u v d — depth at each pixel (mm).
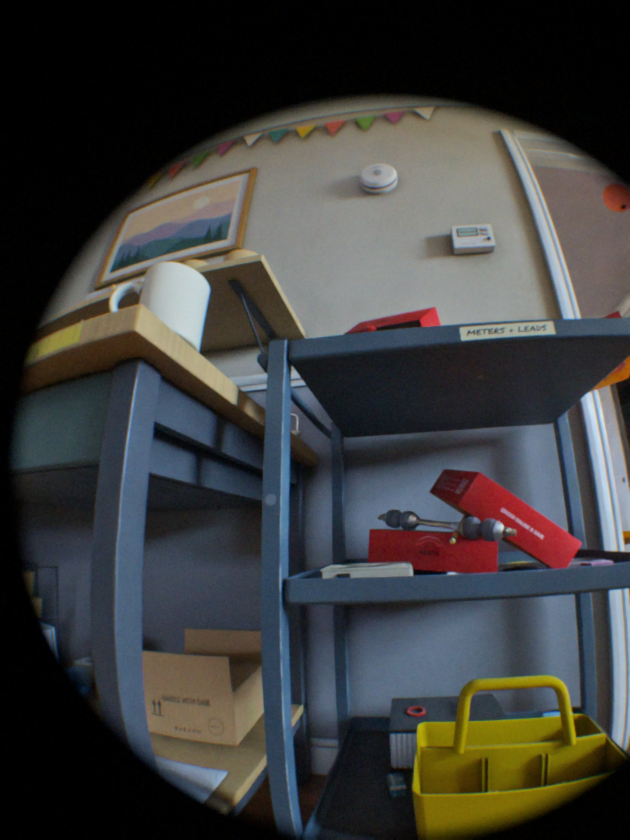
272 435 436
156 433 392
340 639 716
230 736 530
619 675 679
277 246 1029
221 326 854
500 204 981
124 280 1084
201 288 372
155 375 341
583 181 1528
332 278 978
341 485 784
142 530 313
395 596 383
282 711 367
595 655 709
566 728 422
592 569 366
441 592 378
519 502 503
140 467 316
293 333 913
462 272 939
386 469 845
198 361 376
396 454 850
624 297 2503
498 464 820
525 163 1003
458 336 439
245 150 1180
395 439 858
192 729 532
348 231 1012
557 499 789
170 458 416
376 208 1022
